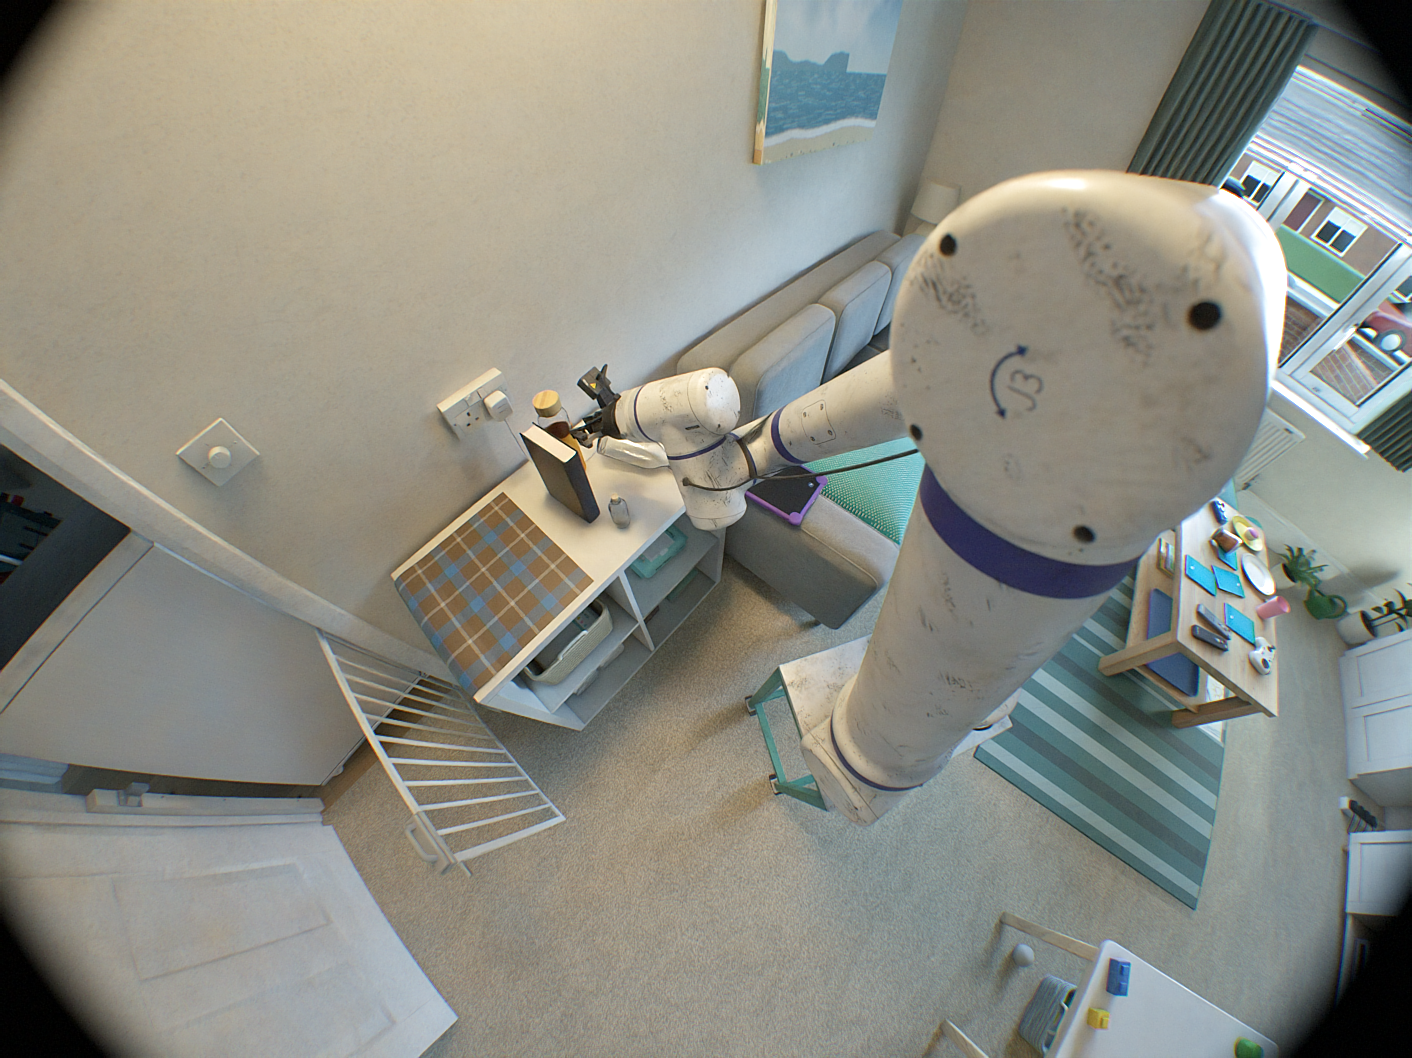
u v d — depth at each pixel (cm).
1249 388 6.3
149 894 42.4
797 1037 79.1
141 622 51.1
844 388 45.6
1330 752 97.3
